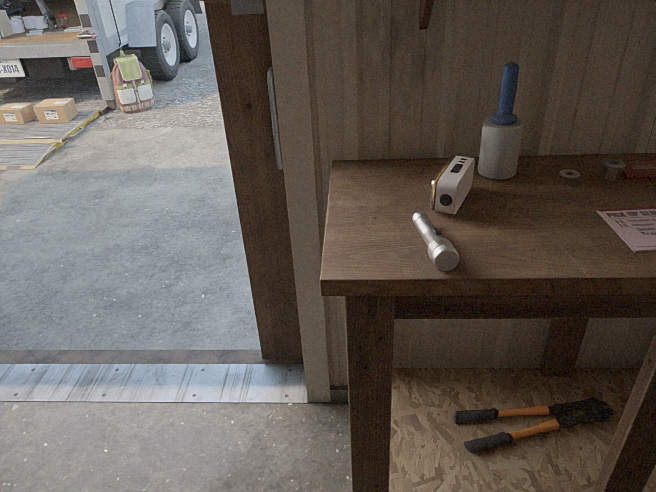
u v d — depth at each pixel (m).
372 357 0.999
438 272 0.877
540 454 1.380
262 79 1.369
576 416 1.445
